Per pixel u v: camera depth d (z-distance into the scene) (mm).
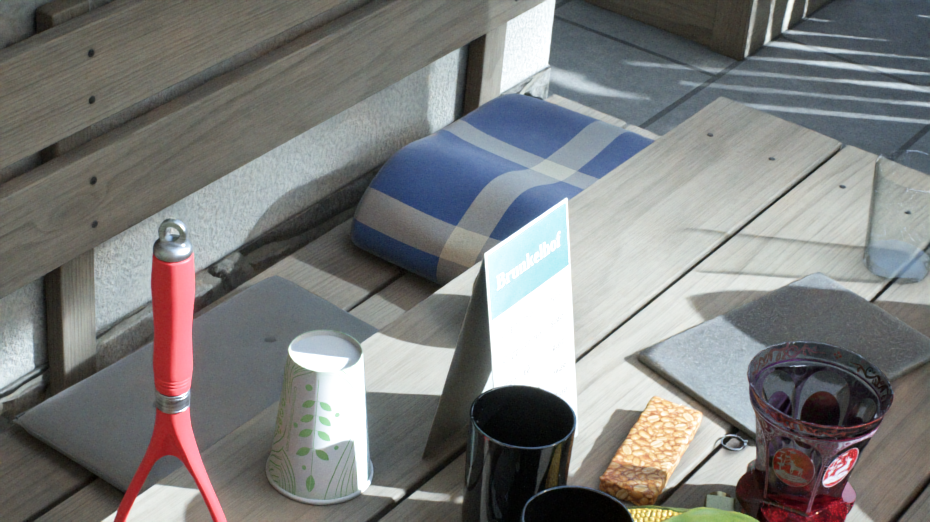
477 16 2415
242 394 1950
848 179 1895
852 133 3604
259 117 2112
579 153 2331
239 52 2038
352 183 2411
